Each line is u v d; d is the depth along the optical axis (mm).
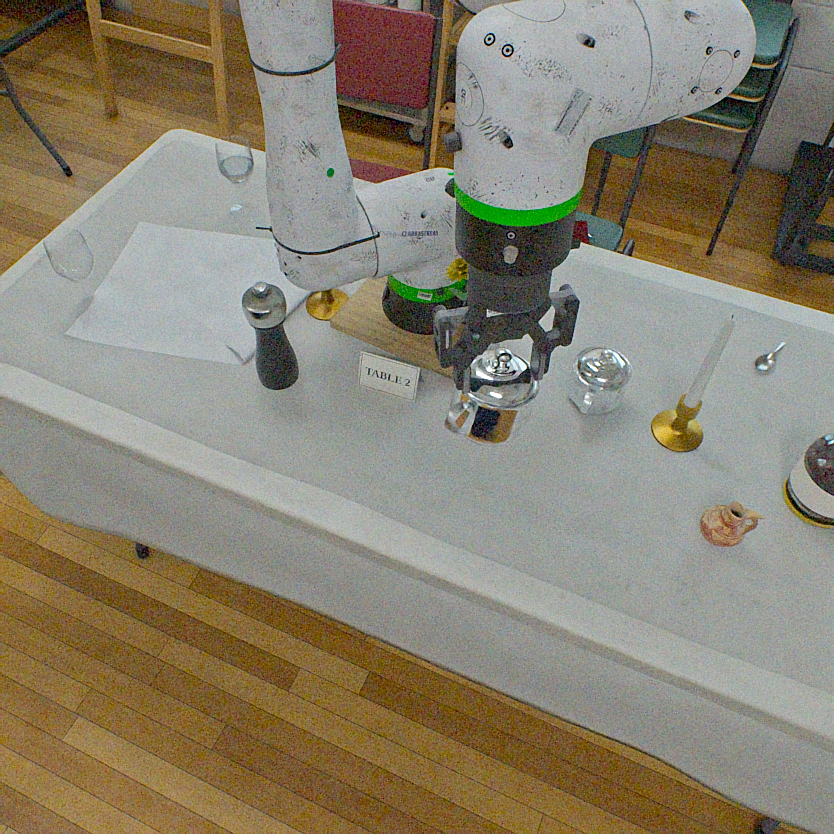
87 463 1241
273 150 958
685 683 957
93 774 1550
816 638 973
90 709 1628
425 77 1940
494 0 712
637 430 1180
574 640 1009
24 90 3129
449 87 2913
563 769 1567
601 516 1083
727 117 2257
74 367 1234
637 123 567
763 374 1253
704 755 1063
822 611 999
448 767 1567
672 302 1344
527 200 563
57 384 1222
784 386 1238
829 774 955
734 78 566
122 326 1298
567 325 724
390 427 1176
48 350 1256
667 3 526
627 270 1407
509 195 562
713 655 965
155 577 1816
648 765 1574
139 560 1843
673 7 527
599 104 527
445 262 1164
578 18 507
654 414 1200
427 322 1255
